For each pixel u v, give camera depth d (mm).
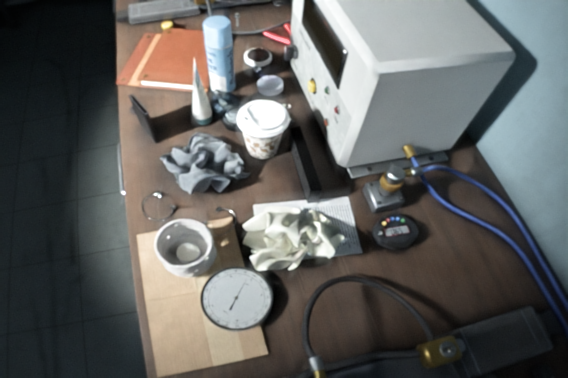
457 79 594
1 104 2010
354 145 706
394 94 594
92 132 1917
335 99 705
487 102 777
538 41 610
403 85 578
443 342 551
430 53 555
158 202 738
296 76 936
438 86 600
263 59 941
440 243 713
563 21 553
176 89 896
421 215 744
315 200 735
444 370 563
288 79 930
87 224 1645
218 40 752
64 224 1639
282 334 617
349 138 696
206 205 739
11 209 1666
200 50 943
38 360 1335
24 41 2311
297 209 723
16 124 1934
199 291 646
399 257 696
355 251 699
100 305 1461
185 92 895
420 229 728
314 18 692
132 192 748
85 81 2115
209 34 741
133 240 694
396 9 615
